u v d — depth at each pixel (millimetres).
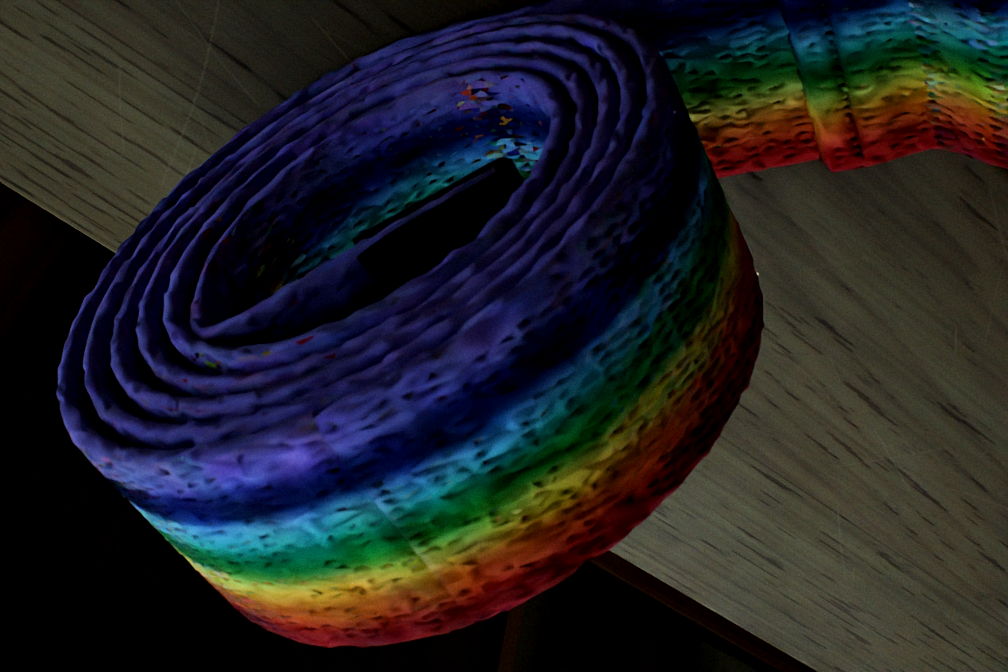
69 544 265
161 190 229
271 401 135
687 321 143
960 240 204
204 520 141
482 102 175
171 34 204
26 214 356
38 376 284
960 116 176
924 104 180
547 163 144
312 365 137
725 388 151
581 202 134
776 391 236
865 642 290
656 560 281
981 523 253
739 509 263
